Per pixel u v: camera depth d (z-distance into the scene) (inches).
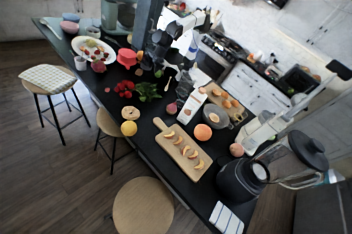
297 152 15.25
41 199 42.21
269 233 61.72
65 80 41.02
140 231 26.52
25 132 51.59
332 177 86.62
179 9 100.57
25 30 74.74
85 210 44.72
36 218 39.26
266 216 66.47
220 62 91.02
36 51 77.57
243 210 25.31
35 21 36.87
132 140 26.39
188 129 32.67
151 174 59.85
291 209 74.26
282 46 85.22
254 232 59.71
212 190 25.64
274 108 83.32
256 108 90.26
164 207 30.64
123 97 31.53
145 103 32.80
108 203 48.22
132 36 42.36
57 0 75.52
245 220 24.28
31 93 61.67
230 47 91.21
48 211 41.18
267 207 69.77
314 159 15.07
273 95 79.33
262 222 63.86
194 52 39.35
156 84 36.60
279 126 27.03
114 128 37.87
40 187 43.85
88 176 50.94
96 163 54.62
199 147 29.72
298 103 25.46
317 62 77.96
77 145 55.97
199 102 27.43
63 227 40.32
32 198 41.53
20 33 73.90
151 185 32.51
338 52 63.11
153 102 33.91
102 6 41.31
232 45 83.28
